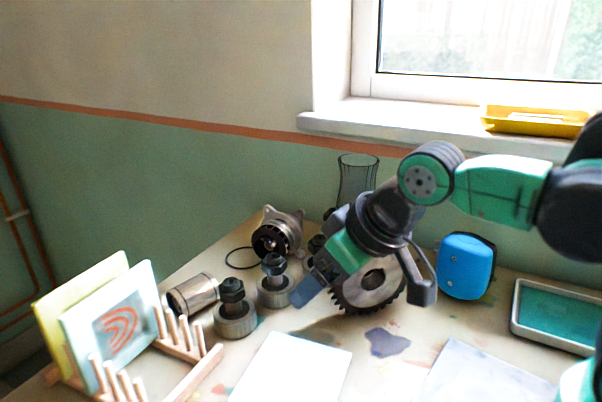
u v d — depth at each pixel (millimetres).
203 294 586
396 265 561
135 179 1132
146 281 502
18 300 1580
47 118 1230
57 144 1262
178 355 521
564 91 698
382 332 557
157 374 501
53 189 1393
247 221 865
